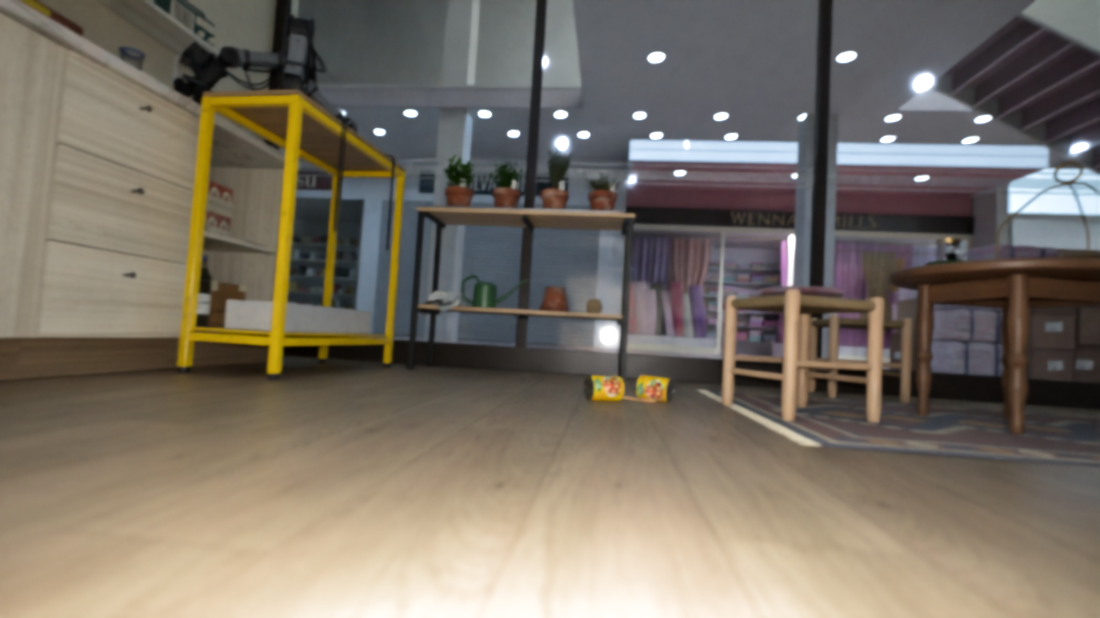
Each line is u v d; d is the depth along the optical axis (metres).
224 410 1.065
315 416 1.057
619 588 0.401
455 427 1.025
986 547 0.535
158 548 0.424
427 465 0.729
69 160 1.381
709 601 0.389
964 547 0.531
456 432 0.976
